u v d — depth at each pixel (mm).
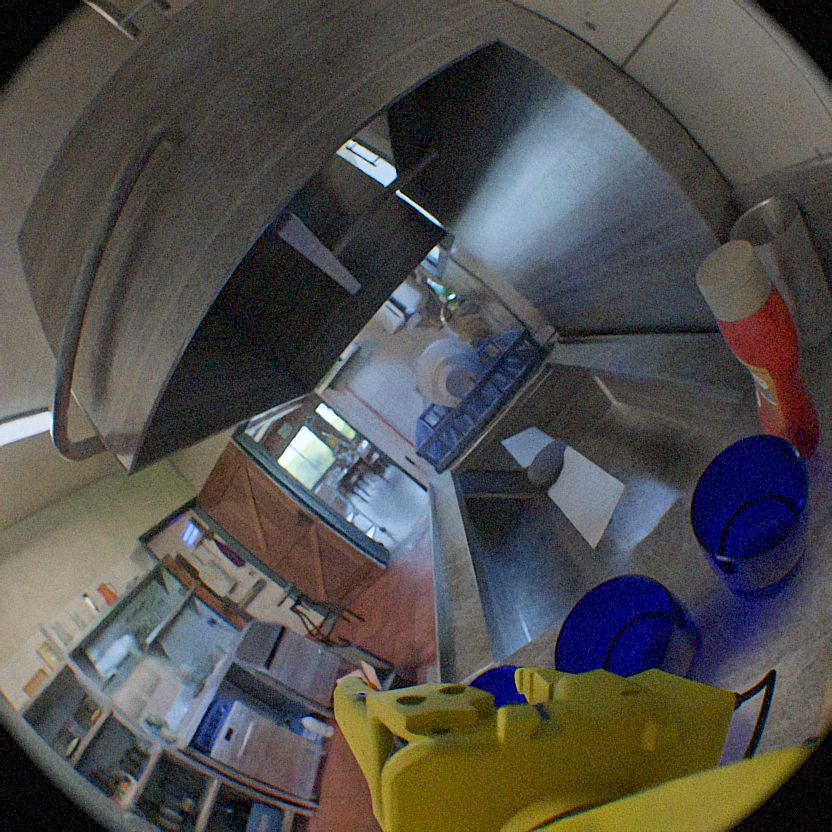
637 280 386
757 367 126
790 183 97
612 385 802
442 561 562
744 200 173
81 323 187
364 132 755
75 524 1452
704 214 199
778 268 139
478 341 2252
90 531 1556
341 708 67
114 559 1606
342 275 581
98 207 191
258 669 1504
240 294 838
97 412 231
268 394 663
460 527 608
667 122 180
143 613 1494
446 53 173
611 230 346
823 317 119
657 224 266
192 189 196
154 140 152
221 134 187
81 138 162
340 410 2849
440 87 300
